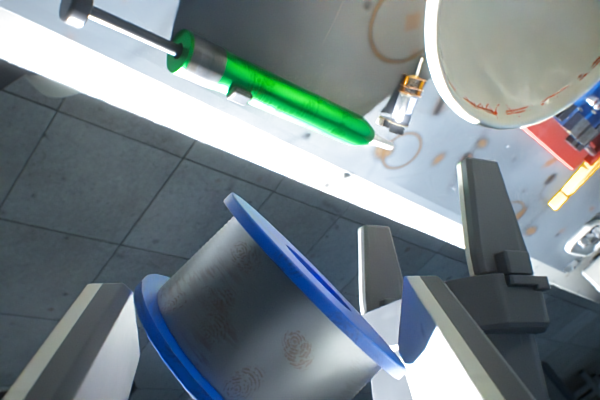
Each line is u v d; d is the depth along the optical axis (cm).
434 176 43.0
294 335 10.1
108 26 23.6
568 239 61.7
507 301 24.5
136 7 24.7
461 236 51.7
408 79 34.8
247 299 10.2
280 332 10.1
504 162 45.8
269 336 10.1
